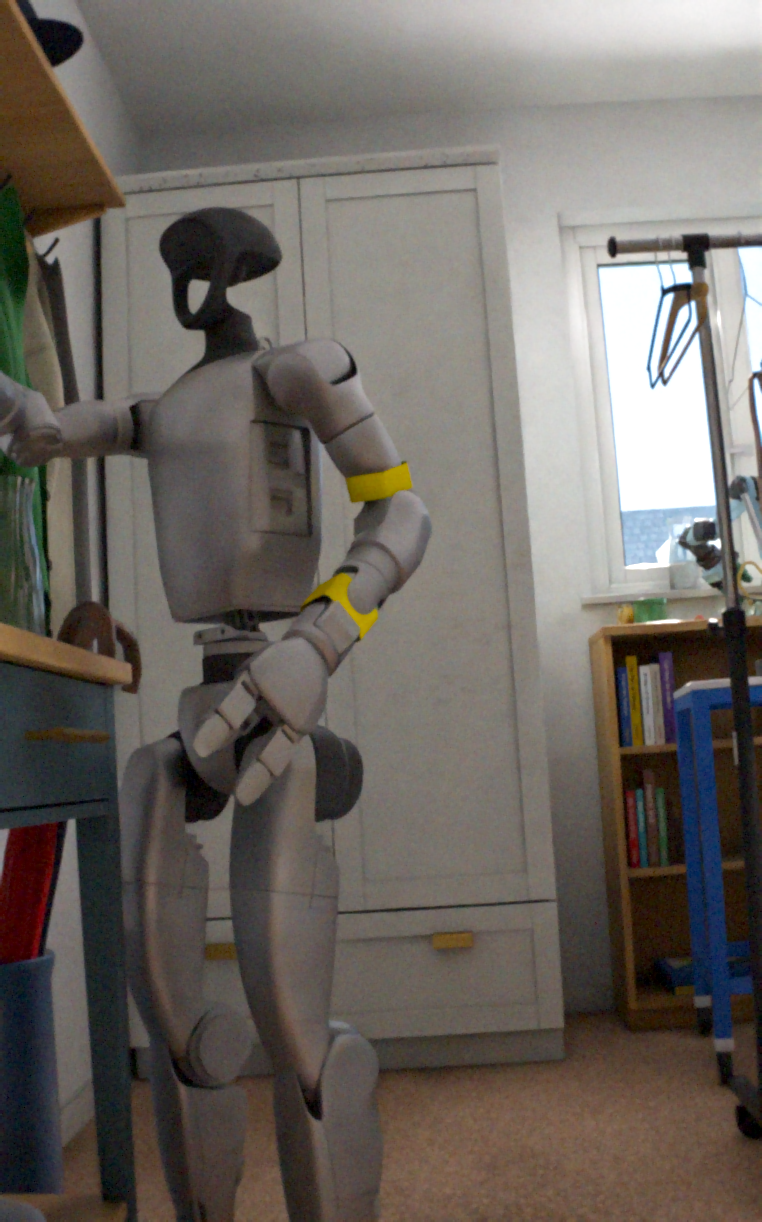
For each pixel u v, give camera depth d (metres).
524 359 3.508
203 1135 1.434
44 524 1.942
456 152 2.970
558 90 3.511
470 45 3.254
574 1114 2.339
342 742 1.356
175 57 3.220
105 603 2.964
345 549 2.898
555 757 3.378
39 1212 1.181
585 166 3.567
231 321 1.477
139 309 2.988
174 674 2.882
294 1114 1.265
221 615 1.529
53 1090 1.524
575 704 3.392
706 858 2.499
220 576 1.391
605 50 3.306
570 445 3.474
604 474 3.578
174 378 2.963
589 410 3.585
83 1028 2.525
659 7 3.106
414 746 2.839
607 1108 2.362
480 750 2.831
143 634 2.896
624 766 3.341
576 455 3.470
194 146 3.628
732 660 1.995
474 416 2.920
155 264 2.999
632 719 3.124
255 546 1.380
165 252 1.500
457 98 3.531
